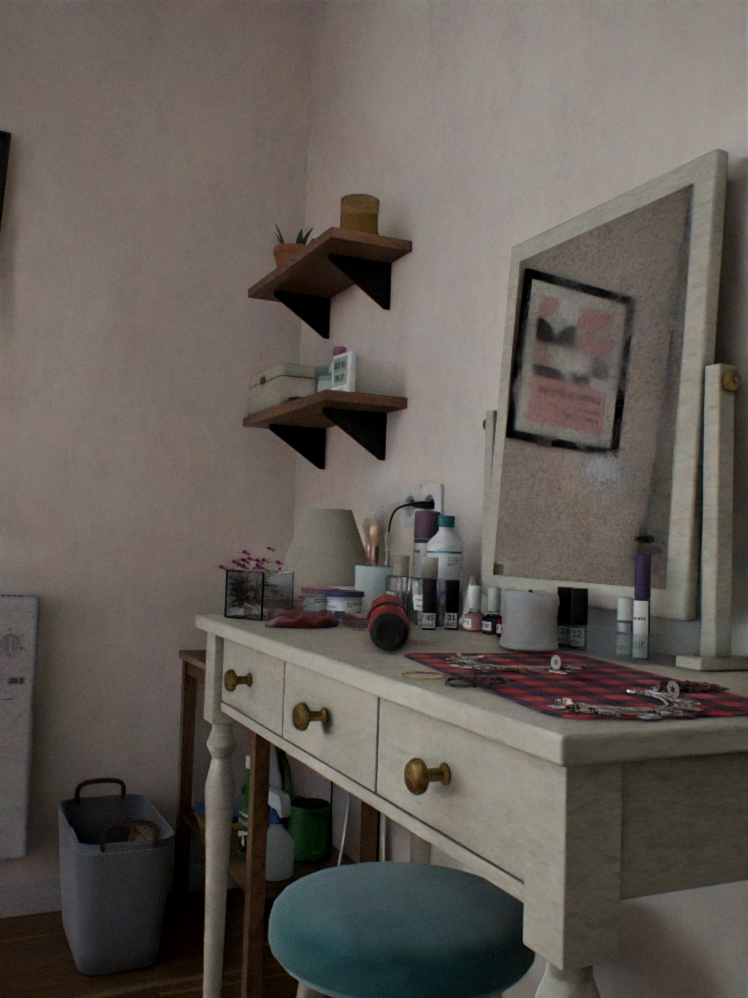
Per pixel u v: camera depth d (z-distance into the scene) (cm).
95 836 220.2
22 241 222.1
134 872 189.7
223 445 241.0
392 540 194.8
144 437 232.7
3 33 221.7
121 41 233.2
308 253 196.5
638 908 123.5
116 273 231.0
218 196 242.3
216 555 239.4
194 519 237.3
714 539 105.1
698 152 120.4
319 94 246.9
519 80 159.5
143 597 231.4
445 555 158.2
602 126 138.5
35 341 222.7
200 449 238.4
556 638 116.8
